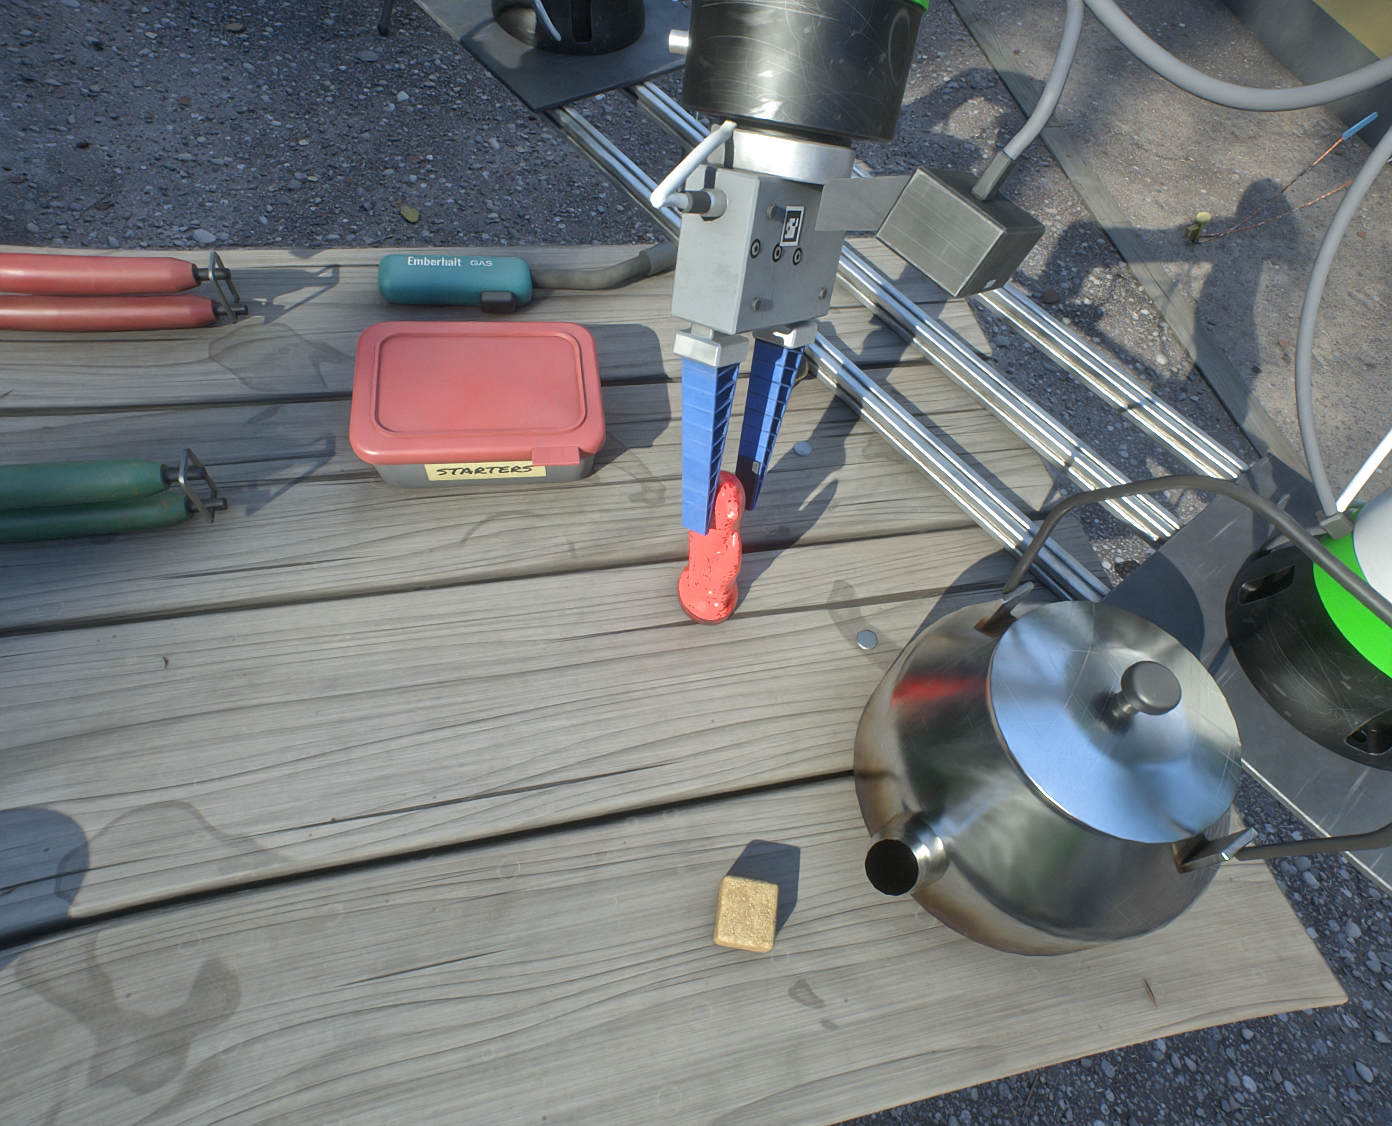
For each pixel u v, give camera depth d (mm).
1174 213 2201
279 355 603
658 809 484
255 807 438
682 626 527
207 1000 392
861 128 349
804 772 488
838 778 514
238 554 514
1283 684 511
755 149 361
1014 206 366
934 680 421
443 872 432
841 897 451
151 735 451
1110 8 331
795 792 479
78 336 588
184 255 643
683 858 451
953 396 674
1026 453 650
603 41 820
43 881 411
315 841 433
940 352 677
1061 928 383
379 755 460
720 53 341
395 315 640
